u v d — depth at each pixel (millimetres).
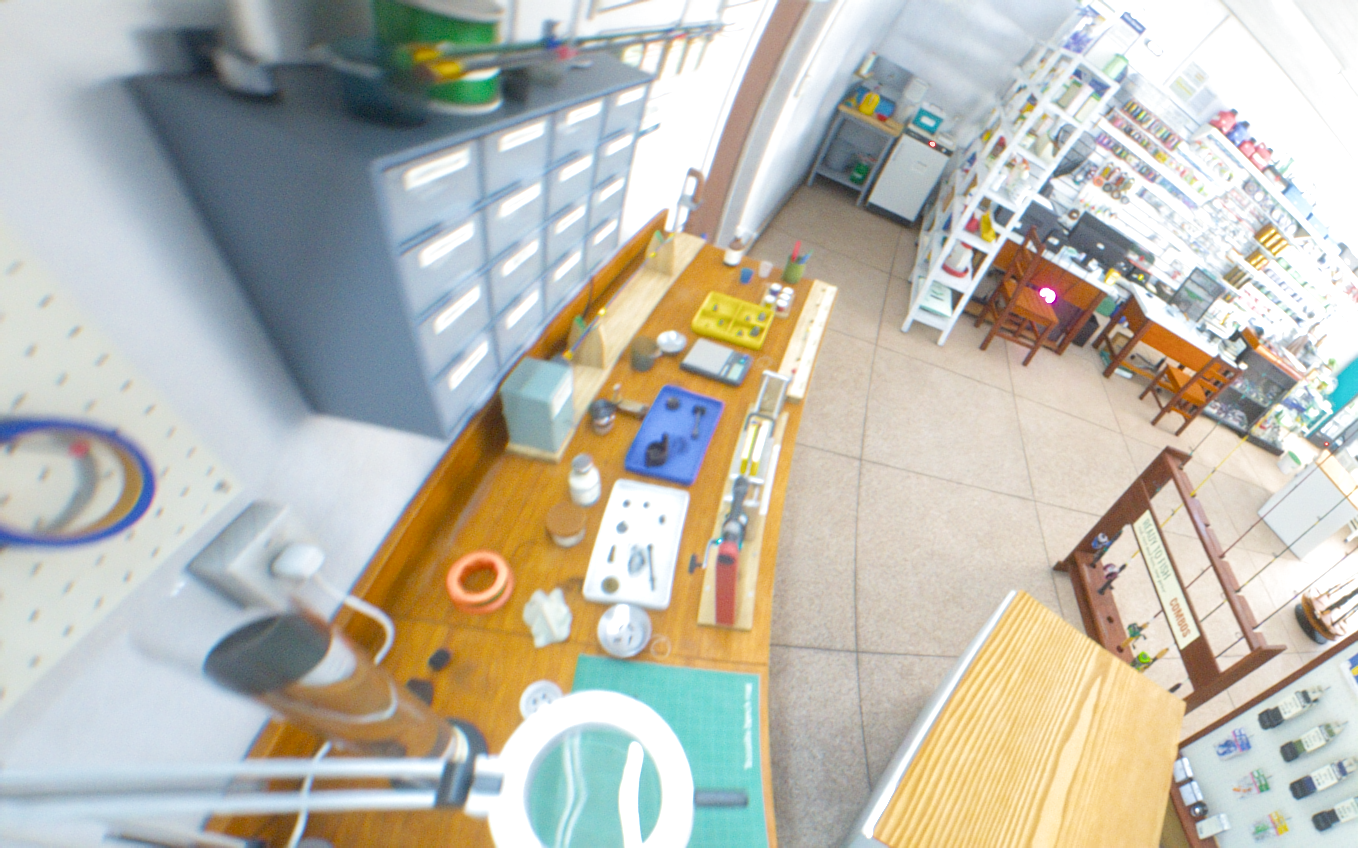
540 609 335
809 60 1291
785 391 883
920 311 2817
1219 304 6384
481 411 309
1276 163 5069
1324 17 2504
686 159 771
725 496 637
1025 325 3718
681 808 226
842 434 2032
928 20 2582
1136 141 4239
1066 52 2168
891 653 1648
